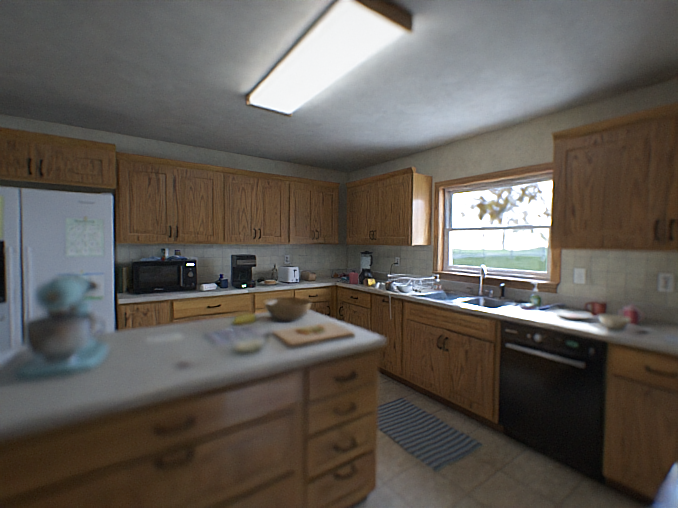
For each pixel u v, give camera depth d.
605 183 2.008
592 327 1.896
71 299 1.177
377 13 1.336
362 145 3.417
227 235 3.434
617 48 1.682
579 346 1.883
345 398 1.519
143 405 1.056
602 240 2.023
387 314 3.203
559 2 1.365
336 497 1.515
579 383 1.889
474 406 2.435
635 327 1.906
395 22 1.389
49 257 2.239
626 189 1.927
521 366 2.158
